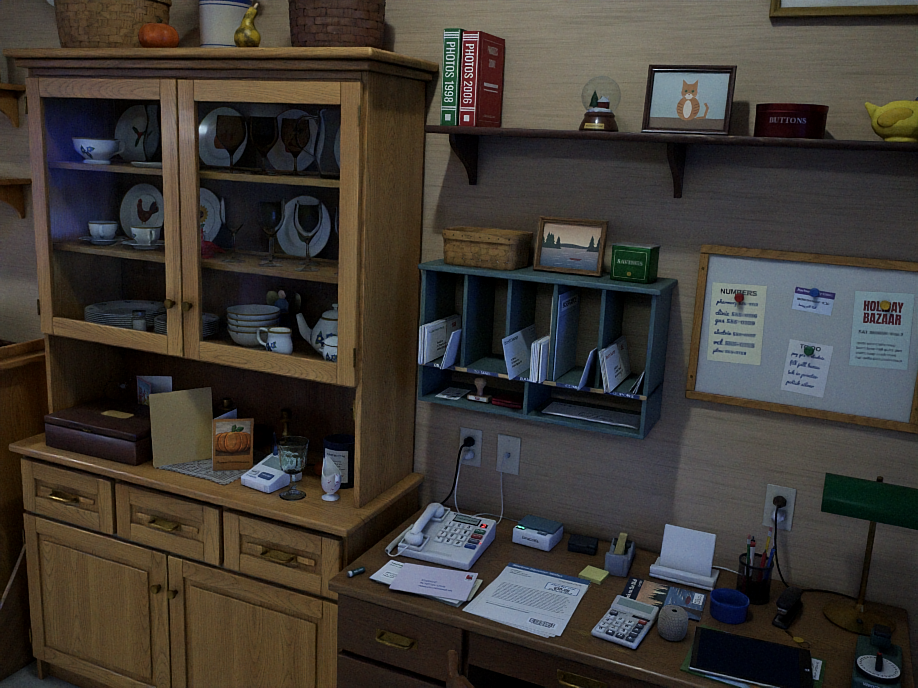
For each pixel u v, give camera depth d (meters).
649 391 2.111
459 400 2.340
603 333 2.118
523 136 2.115
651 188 2.201
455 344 2.273
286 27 2.555
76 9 2.469
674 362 2.256
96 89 2.443
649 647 1.898
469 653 1.994
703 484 2.283
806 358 2.112
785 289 2.104
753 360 2.164
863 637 1.913
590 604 2.067
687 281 2.205
